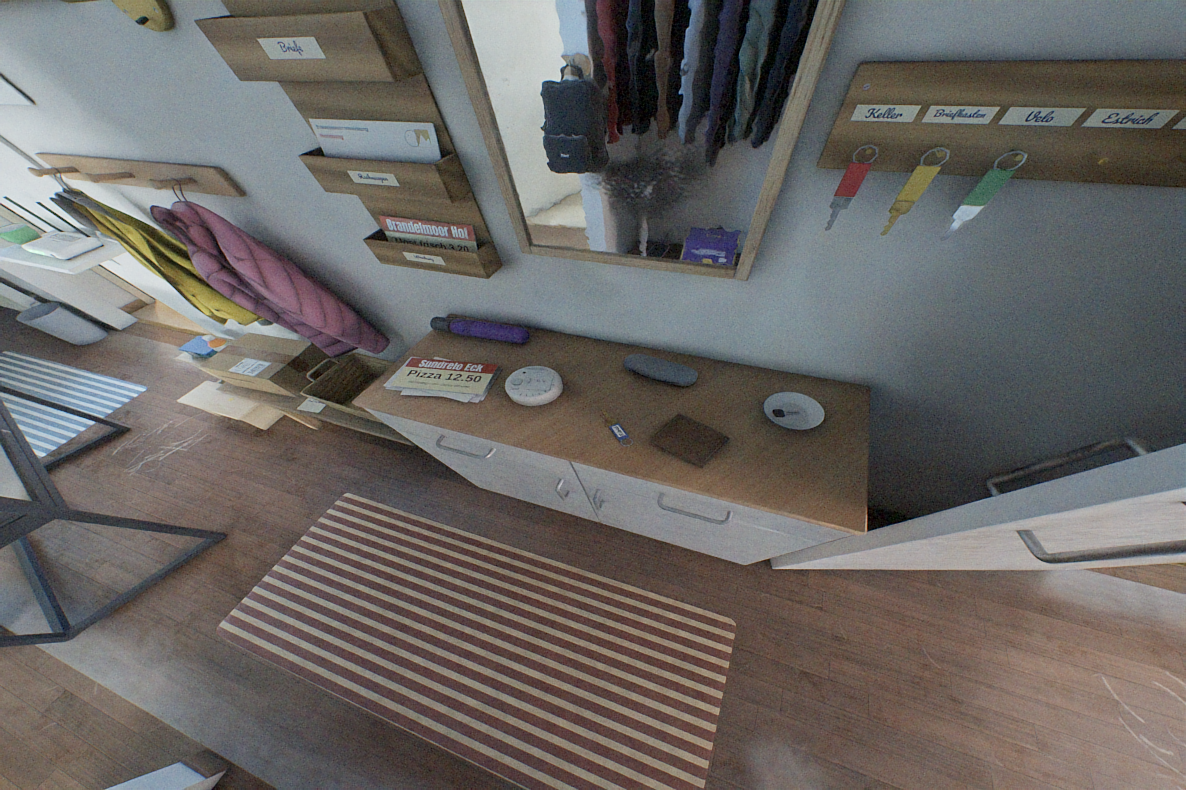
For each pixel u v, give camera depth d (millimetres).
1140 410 653
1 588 1428
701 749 1037
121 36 595
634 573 1341
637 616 1250
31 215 1292
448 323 951
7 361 2304
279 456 1748
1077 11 315
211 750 1096
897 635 1183
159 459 1774
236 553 1465
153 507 1614
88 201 950
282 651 1241
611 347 919
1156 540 614
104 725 1146
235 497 1623
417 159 608
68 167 921
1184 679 1079
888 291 594
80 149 884
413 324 1171
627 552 1388
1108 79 333
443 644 1229
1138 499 364
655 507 900
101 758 1097
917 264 542
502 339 925
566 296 836
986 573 1280
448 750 1066
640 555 1379
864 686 1108
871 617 1217
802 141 452
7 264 2011
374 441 1774
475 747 1065
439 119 555
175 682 1207
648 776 1009
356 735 1099
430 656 1210
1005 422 778
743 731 1060
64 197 949
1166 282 470
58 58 669
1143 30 314
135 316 2550
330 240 910
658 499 756
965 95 368
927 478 1076
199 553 1462
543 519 1486
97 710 1171
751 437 734
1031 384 672
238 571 1421
